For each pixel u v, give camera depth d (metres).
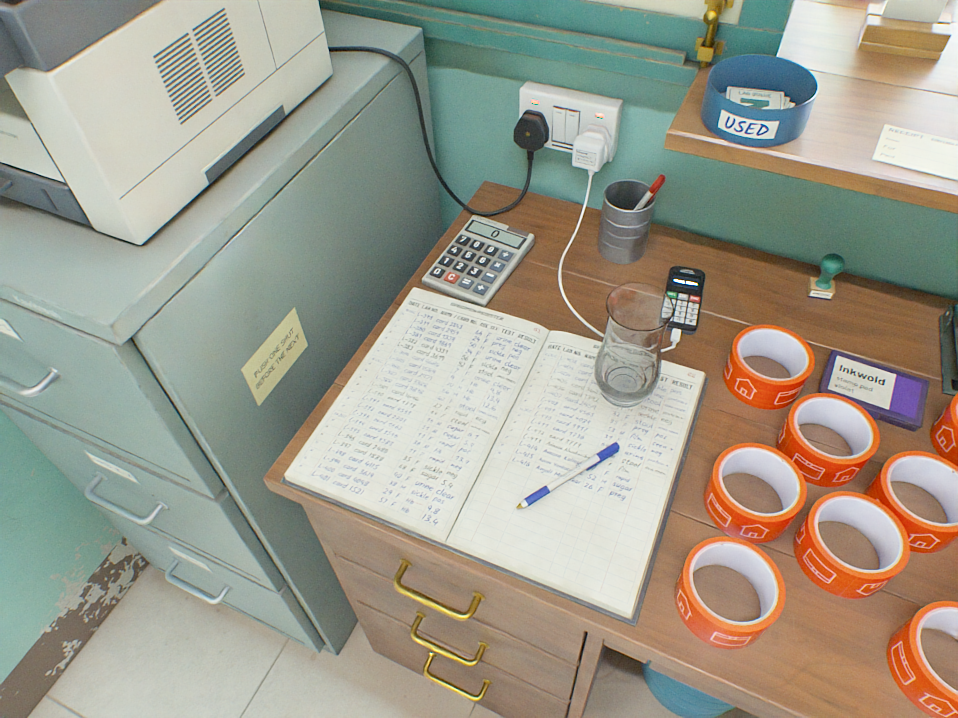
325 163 0.861
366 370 0.903
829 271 0.928
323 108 0.850
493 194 1.147
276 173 0.782
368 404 0.869
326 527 0.916
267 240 0.804
